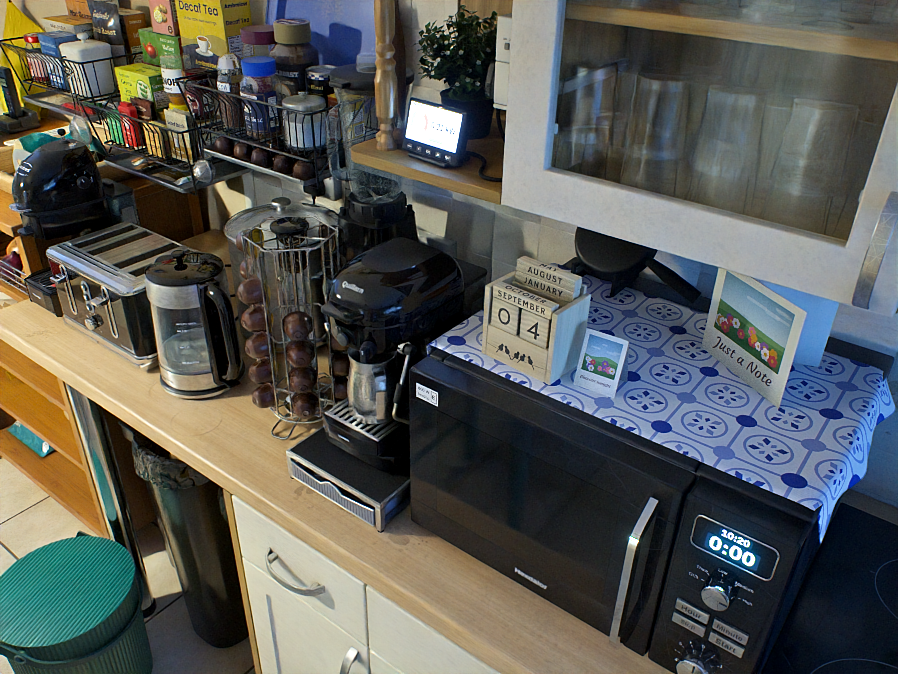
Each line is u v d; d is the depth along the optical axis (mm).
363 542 1122
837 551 1117
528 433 912
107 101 1786
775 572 775
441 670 1071
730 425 903
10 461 2489
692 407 932
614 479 857
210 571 1833
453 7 1321
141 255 1515
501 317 977
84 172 1586
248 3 1584
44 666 1635
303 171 1414
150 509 2268
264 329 1245
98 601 1716
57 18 1894
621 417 911
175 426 1345
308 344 1249
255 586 1349
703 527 808
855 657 966
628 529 875
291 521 1165
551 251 1419
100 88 1794
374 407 1141
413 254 1113
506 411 926
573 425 902
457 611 1020
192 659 1976
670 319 1115
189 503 1704
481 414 949
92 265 1465
